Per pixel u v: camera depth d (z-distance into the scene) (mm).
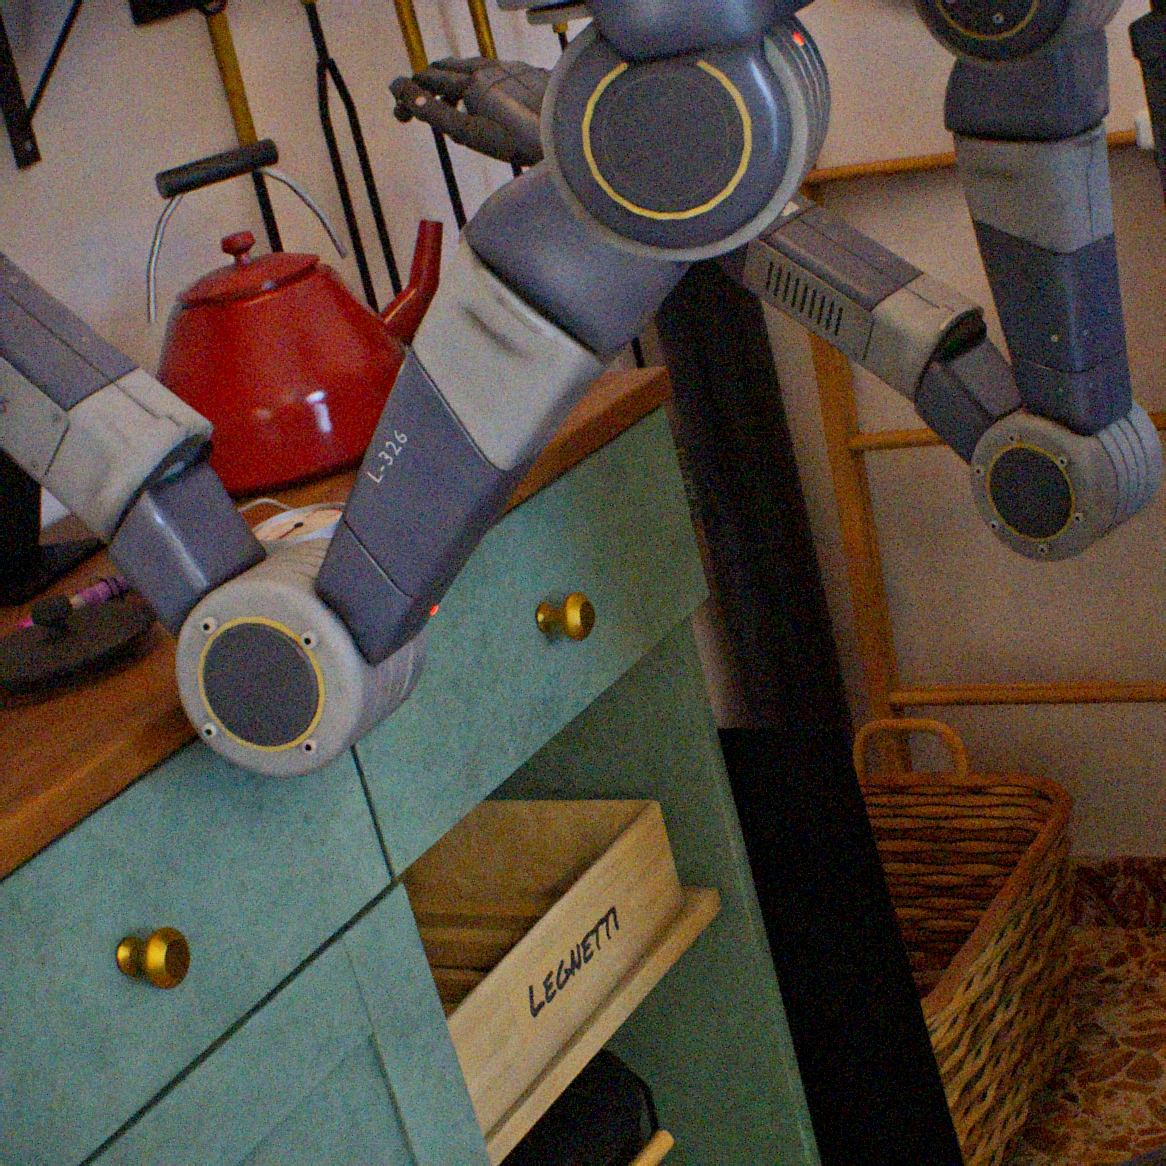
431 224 1474
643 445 1449
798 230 1365
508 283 875
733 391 2105
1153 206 1975
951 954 2218
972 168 1237
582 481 1383
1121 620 2172
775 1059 1660
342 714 949
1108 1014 2160
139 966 1019
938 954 2224
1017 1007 1957
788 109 824
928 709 2314
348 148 1774
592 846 1600
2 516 1272
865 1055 1690
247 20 1660
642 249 856
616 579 1417
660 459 1468
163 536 958
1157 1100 2004
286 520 1283
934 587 2249
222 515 994
